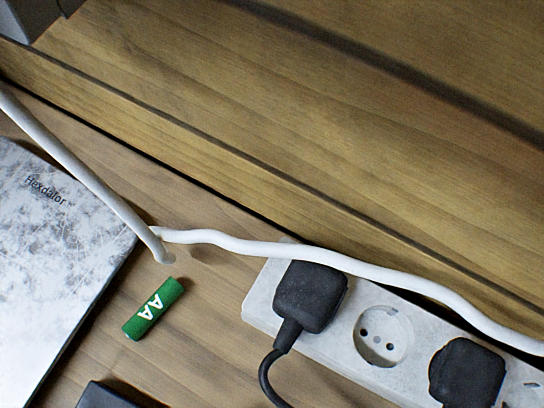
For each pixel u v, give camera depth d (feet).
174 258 0.968
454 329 0.917
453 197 0.663
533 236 0.634
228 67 0.683
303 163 0.814
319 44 0.545
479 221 0.677
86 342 1.019
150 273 1.086
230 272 1.093
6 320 0.972
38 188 1.098
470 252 0.767
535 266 0.694
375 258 1.001
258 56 0.624
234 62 0.664
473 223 0.690
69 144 1.215
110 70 0.894
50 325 0.973
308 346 0.901
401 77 0.520
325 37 0.529
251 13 0.558
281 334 0.843
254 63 0.642
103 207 1.084
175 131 0.983
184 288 1.047
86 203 1.087
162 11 0.644
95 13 0.738
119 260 1.035
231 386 0.994
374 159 0.690
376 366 0.941
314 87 0.620
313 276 0.862
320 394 0.992
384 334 0.967
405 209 0.763
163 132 1.022
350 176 0.768
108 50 0.827
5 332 0.962
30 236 1.050
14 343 0.954
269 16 0.546
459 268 0.836
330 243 1.063
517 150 0.515
